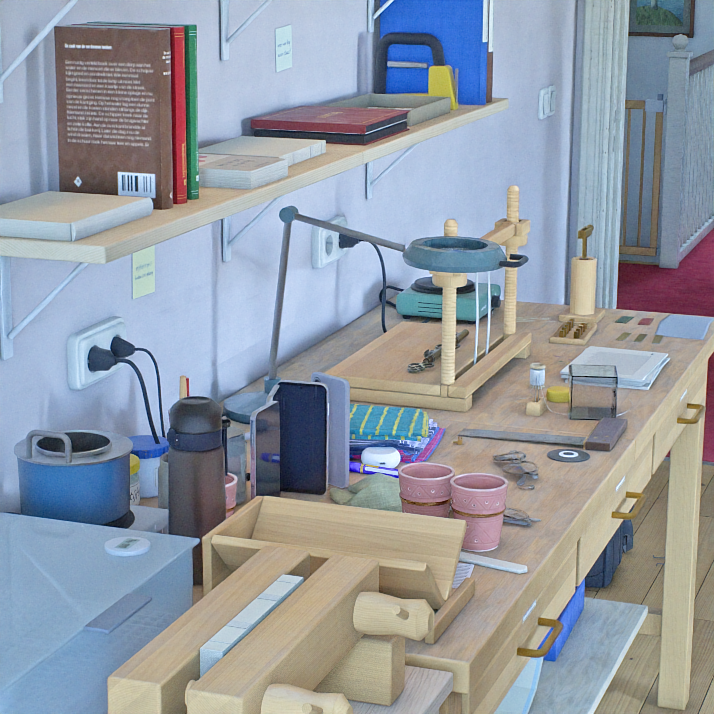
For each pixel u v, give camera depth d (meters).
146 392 2.629
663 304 7.958
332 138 3.079
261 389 3.222
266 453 2.500
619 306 7.912
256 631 1.782
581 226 5.546
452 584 2.219
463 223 4.476
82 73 2.406
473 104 3.680
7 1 2.376
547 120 5.191
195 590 2.283
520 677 3.465
